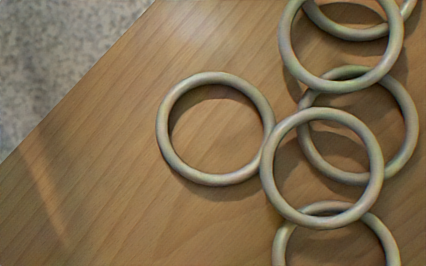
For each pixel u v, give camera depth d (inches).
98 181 13.88
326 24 13.85
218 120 13.96
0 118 14.43
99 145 13.93
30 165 13.91
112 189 13.86
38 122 14.41
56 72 14.49
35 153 13.93
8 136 14.40
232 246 13.76
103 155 13.92
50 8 14.60
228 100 13.99
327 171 13.64
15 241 13.80
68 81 14.48
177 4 14.14
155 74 14.04
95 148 13.93
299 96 13.98
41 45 14.54
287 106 13.97
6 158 13.93
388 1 13.64
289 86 14.00
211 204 13.83
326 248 13.75
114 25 14.56
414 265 13.72
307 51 14.05
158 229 13.80
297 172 13.87
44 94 14.46
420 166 13.86
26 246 13.79
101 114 13.98
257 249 13.76
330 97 13.98
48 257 13.77
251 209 13.82
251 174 13.64
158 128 13.75
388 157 13.88
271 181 13.39
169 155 13.67
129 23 14.56
